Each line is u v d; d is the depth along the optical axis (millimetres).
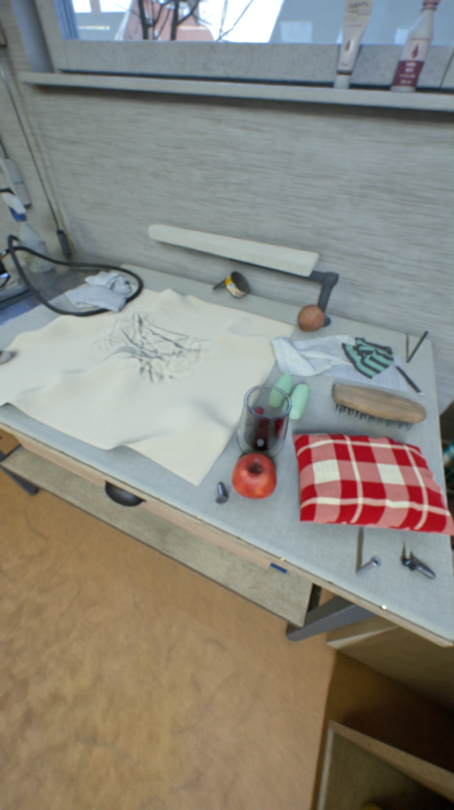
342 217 723
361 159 639
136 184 883
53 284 937
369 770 772
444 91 578
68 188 988
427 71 558
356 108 592
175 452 500
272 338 719
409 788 755
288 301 929
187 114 715
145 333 757
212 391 618
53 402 564
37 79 758
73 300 836
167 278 1008
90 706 892
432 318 790
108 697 907
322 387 648
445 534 431
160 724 874
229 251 787
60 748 831
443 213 642
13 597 1073
